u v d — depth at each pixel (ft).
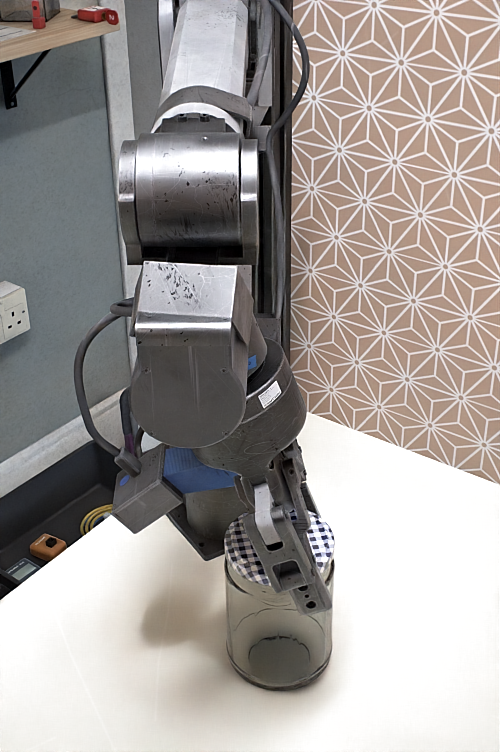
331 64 2.648
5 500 6.467
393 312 2.880
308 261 2.987
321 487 2.925
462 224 2.622
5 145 5.853
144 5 9.380
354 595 2.546
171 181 1.644
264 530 1.874
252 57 2.395
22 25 5.147
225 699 2.272
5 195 5.970
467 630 2.438
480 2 2.339
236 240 1.705
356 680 2.312
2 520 6.504
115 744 2.173
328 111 2.717
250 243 1.722
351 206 2.808
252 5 2.356
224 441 1.894
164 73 2.438
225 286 1.603
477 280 2.668
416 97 2.542
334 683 2.306
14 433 6.667
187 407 1.653
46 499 6.782
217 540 2.708
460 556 2.664
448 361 2.839
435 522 2.783
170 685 2.309
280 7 2.336
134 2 9.436
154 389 1.636
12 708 2.260
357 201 2.788
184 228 1.679
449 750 2.145
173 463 2.054
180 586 2.585
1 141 5.821
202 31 2.139
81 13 5.186
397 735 2.180
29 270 6.312
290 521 1.910
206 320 1.585
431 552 2.679
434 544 2.706
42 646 2.417
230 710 2.245
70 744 2.175
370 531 2.755
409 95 2.552
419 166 2.623
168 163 1.648
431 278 2.752
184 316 1.597
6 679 2.332
